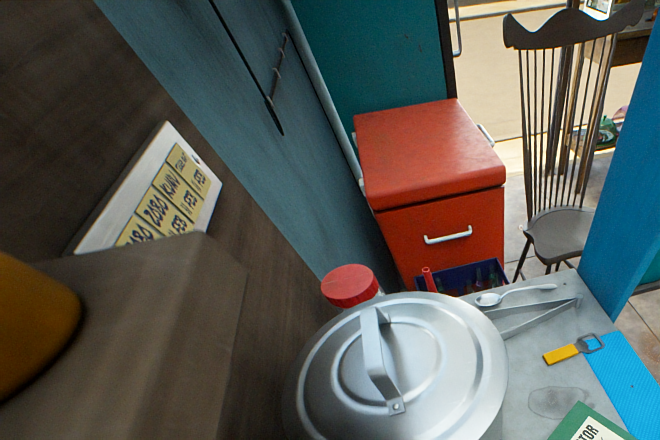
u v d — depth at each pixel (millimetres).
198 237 81
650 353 1424
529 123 993
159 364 60
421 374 188
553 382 386
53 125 127
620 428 337
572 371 394
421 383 185
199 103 352
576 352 400
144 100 181
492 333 221
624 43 1494
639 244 334
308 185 661
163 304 67
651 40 249
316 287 354
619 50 1513
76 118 137
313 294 340
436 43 970
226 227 221
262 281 246
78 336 63
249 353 204
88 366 59
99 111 150
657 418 353
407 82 1032
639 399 367
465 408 187
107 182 143
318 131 917
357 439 176
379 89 1027
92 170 137
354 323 222
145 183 157
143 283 71
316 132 887
